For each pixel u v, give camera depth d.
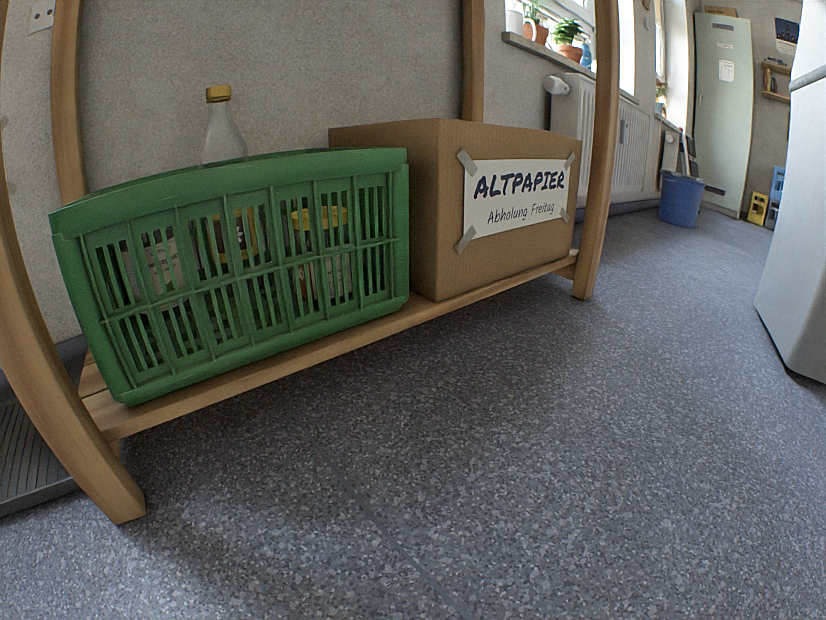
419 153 0.405
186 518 0.267
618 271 0.859
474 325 0.605
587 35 1.318
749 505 0.239
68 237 0.186
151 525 0.250
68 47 0.235
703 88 2.075
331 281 0.423
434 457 0.359
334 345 0.386
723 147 2.166
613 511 0.280
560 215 0.586
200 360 0.309
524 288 0.745
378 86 0.638
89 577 0.176
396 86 0.662
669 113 2.238
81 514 0.233
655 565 0.218
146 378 0.276
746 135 1.932
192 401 0.298
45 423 0.173
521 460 0.351
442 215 0.419
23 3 0.142
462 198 0.429
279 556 0.249
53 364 0.178
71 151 0.316
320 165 0.307
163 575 0.207
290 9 0.458
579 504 0.294
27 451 0.273
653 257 0.994
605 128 0.528
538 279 0.791
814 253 0.366
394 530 0.282
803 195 0.408
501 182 0.458
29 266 0.351
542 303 0.682
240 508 0.289
